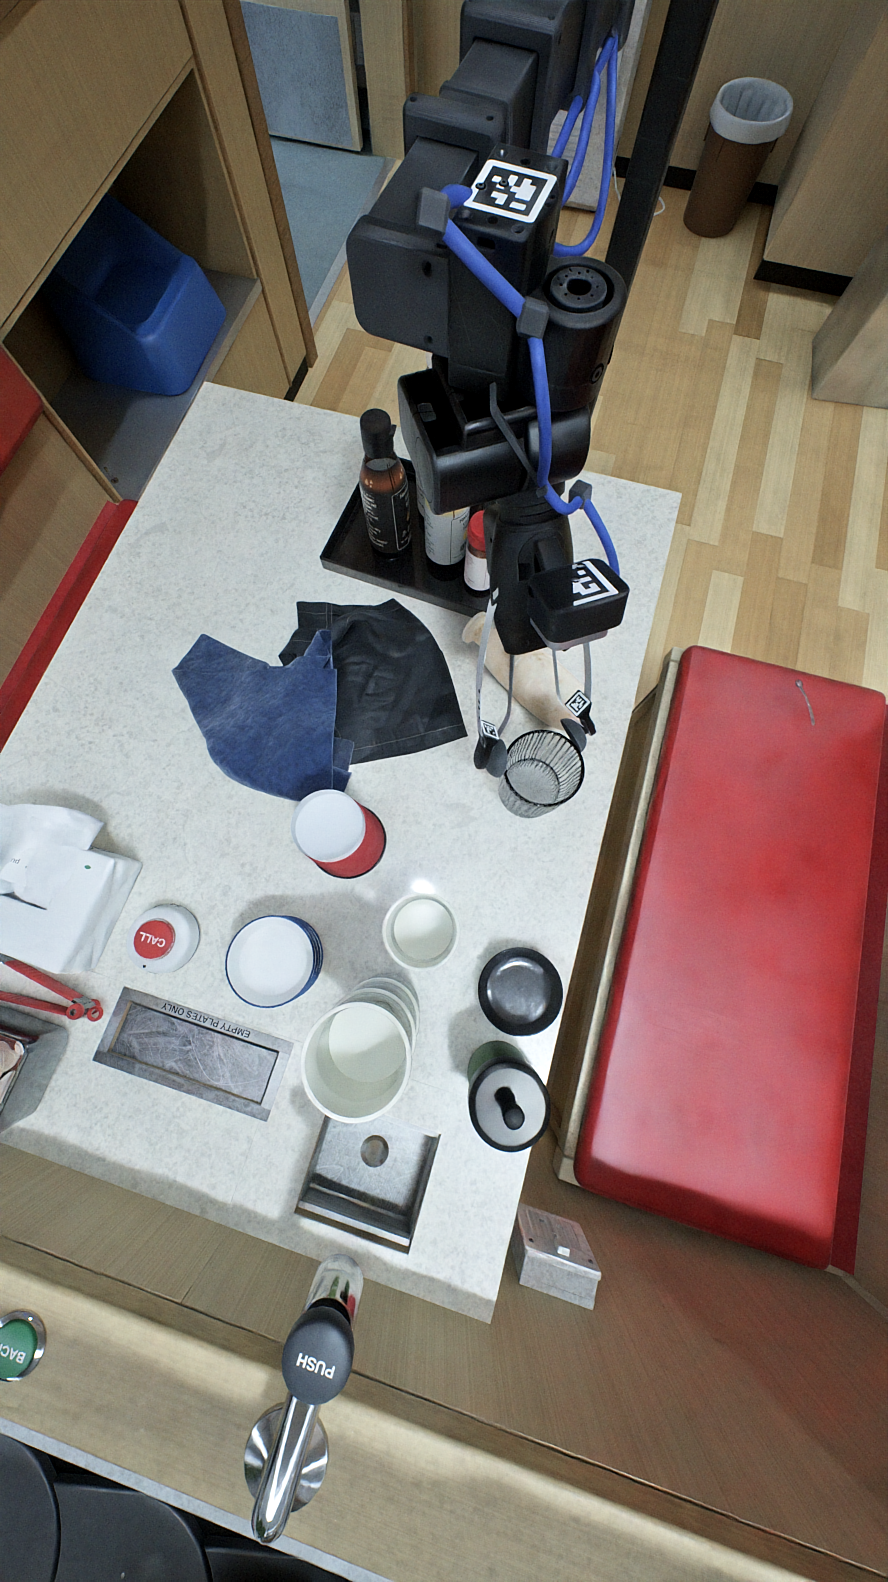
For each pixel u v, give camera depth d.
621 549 0.637
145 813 0.556
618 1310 0.510
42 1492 0.339
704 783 0.850
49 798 0.561
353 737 0.569
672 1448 0.377
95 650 0.606
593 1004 0.823
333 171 1.874
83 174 0.824
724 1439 0.399
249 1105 0.484
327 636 0.590
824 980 0.769
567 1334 0.457
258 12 1.641
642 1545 0.319
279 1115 0.482
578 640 0.303
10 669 0.947
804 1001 0.762
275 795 0.549
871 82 1.272
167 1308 0.364
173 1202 0.465
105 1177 0.471
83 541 1.017
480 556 0.567
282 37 1.676
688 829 0.829
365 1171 0.510
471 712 0.584
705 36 0.413
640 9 1.384
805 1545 0.338
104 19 0.789
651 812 0.856
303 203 1.831
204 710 0.576
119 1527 0.334
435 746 0.572
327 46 1.666
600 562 0.302
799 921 0.790
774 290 1.712
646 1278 0.579
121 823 0.554
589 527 0.646
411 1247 0.456
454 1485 0.327
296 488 0.663
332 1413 0.336
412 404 0.255
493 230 0.182
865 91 1.287
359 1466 0.330
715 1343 0.506
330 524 0.649
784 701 0.883
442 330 0.219
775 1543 0.332
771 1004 0.762
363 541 0.638
